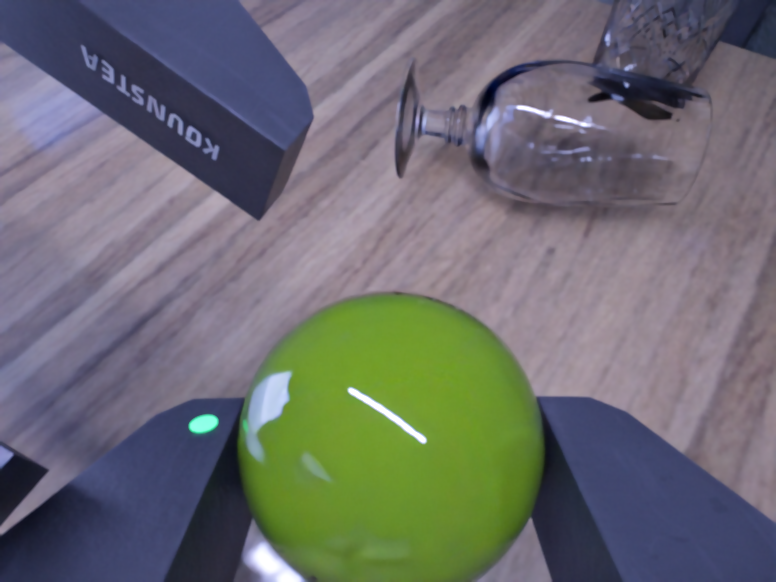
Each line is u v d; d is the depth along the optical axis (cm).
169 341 29.5
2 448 5.9
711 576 6.3
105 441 26.4
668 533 6.9
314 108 40.6
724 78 42.9
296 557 7.8
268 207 10.9
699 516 7.2
